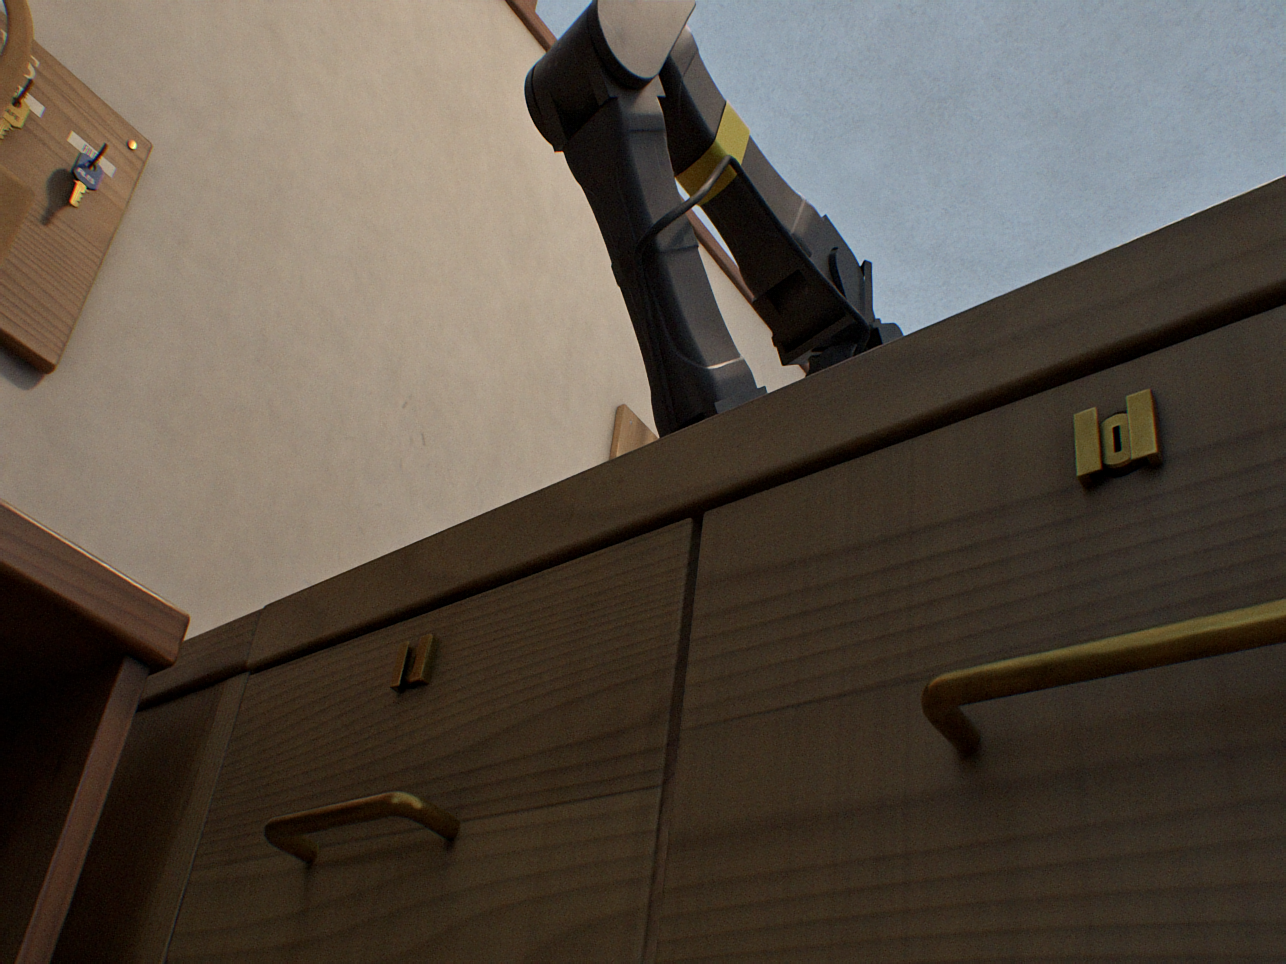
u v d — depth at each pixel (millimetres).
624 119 793
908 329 3027
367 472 1398
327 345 1389
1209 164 2495
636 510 562
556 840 508
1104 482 401
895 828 398
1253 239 398
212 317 1269
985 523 427
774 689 461
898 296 2942
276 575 1266
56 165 1137
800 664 457
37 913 672
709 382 780
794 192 926
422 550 682
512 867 519
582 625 559
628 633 534
